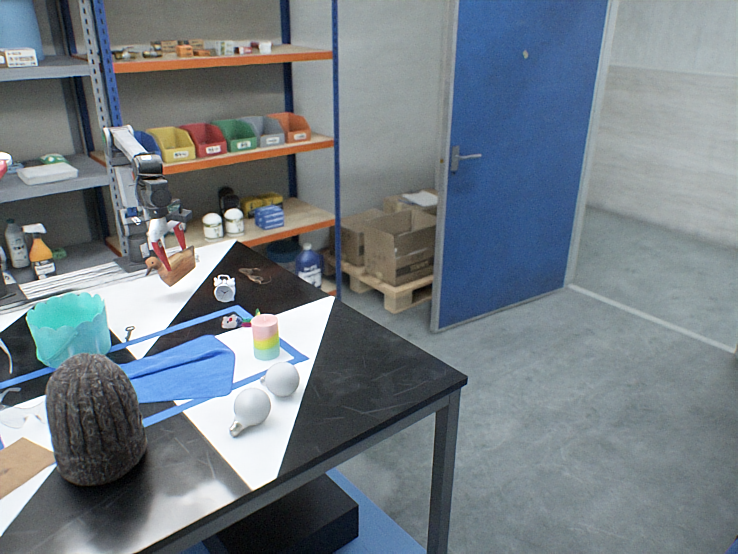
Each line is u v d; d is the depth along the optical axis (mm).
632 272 4295
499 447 2622
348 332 1701
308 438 1295
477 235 3377
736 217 4632
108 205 3232
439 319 3453
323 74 3796
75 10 2841
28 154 2916
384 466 2510
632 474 2482
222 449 1261
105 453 1137
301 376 1504
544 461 2546
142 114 3187
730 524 2252
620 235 4955
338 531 1818
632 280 4174
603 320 3656
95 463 1136
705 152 4685
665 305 3841
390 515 2275
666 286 4093
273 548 1691
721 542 2177
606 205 5451
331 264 4183
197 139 3171
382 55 4031
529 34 3063
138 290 1926
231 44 2923
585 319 3665
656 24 4723
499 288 3644
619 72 5048
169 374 1504
